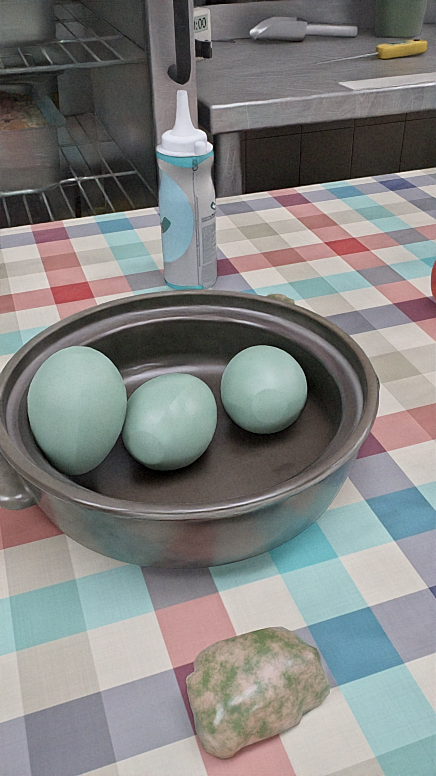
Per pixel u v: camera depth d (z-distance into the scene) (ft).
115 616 1.286
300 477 1.224
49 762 1.074
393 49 3.799
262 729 1.058
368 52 3.990
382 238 2.610
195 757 1.077
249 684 1.066
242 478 1.513
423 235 2.625
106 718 1.130
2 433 1.335
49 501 1.277
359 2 4.486
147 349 1.800
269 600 1.309
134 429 1.423
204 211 2.140
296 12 4.395
